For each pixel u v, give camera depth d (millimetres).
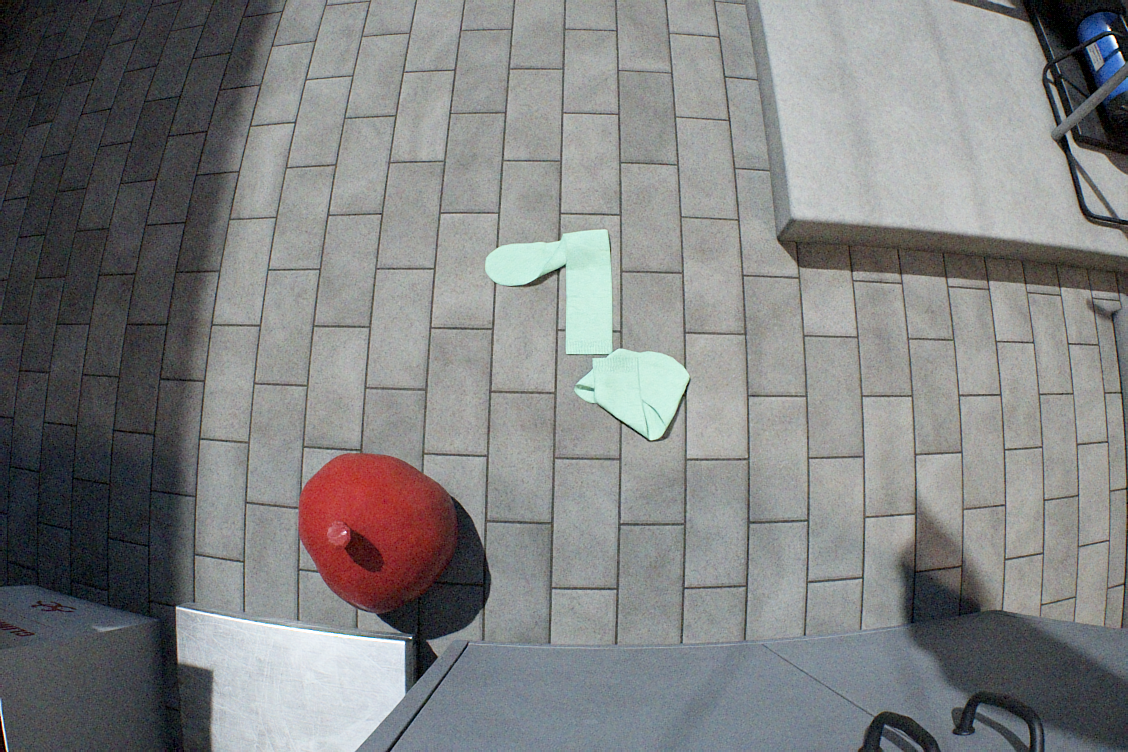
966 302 1095
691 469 1037
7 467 1039
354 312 1102
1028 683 505
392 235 1131
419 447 1051
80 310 1112
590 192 1145
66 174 1187
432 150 1167
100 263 1136
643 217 1133
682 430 1052
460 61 1212
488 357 1083
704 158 1158
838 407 1056
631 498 1029
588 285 1104
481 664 791
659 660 829
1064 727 367
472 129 1176
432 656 974
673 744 498
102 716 753
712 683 697
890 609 977
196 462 1047
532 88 1195
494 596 997
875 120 1068
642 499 1028
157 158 1184
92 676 754
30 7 1334
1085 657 533
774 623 979
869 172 1044
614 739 516
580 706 620
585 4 1243
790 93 1079
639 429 1038
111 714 778
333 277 1116
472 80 1201
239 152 1178
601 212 1138
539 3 1244
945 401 1054
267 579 1001
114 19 1289
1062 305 1095
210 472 1041
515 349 1084
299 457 1048
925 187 1038
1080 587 964
